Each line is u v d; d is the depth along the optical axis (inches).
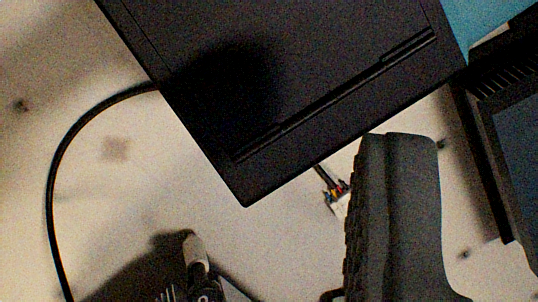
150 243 10.15
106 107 8.98
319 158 6.39
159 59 5.64
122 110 9.14
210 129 6.02
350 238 3.98
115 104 9.08
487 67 9.89
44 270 9.95
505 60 9.83
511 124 8.96
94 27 8.58
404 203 3.61
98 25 8.58
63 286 8.94
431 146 3.97
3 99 8.73
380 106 6.28
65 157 9.26
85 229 9.81
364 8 5.84
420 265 3.35
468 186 10.98
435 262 3.40
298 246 10.77
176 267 10.44
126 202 9.76
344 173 10.36
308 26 5.80
